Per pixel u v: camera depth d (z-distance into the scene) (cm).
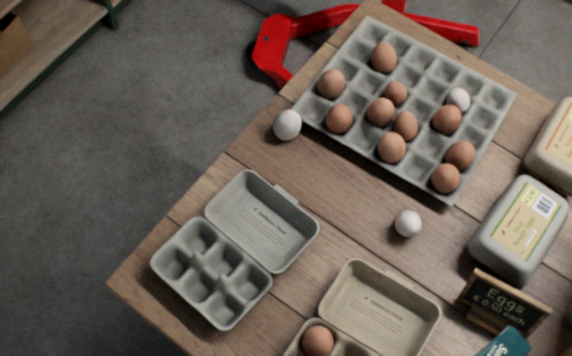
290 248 98.5
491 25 225.5
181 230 96.8
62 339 173.1
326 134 105.9
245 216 101.1
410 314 93.4
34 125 206.5
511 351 73.5
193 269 94.5
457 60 115.8
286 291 95.7
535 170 100.5
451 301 94.7
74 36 209.4
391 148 100.5
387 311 93.7
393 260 97.9
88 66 217.6
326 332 87.4
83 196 194.2
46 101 211.0
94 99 211.1
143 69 216.7
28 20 213.3
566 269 96.7
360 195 103.1
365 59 114.4
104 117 207.7
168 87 213.0
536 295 94.8
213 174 105.1
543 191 95.4
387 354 90.5
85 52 220.6
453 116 102.6
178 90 212.4
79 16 213.5
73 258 184.7
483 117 109.1
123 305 178.0
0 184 196.2
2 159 200.5
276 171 105.3
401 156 102.1
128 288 95.9
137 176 197.4
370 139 107.2
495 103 111.1
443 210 101.8
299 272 97.1
